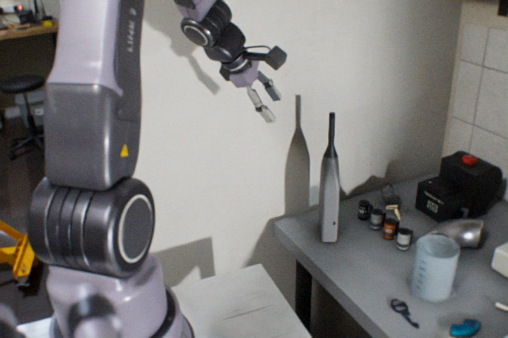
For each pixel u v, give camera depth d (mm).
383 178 1260
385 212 1137
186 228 1053
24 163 3537
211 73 938
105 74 414
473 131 1201
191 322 810
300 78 1030
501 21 1060
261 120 1029
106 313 203
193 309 838
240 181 1066
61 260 441
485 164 1063
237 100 985
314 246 1030
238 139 1022
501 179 1086
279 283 1243
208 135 988
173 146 963
